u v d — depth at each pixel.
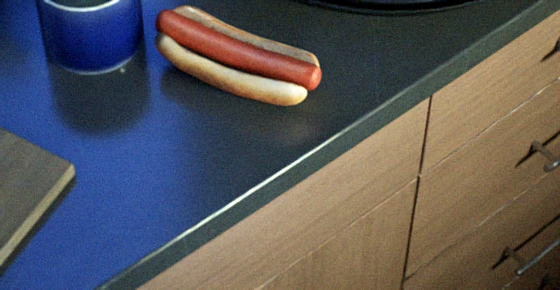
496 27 1.019
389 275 1.204
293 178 0.927
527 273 1.500
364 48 0.994
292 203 0.981
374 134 1.008
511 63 1.108
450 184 1.174
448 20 1.020
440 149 1.112
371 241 1.127
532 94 1.182
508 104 1.157
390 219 1.127
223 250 0.949
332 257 1.090
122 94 0.946
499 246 1.371
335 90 0.964
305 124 0.940
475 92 1.092
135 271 0.851
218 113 0.941
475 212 1.260
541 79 1.176
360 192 1.052
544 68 1.166
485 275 1.397
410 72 0.981
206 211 0.882
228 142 0.924
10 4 0.999
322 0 1.020
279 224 0.987
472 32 1.014
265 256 1.003
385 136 1.023
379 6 1.020
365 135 0.965
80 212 0.872
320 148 0.929
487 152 1.189
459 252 1.297
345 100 0.958
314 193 0.996
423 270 1.257
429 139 1.084
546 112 1.233
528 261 1.376
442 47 1.001
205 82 0.960
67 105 0.935
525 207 1.354
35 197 0.863
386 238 1.146
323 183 0.997
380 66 0.983
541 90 1.194
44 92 0.941
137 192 0.888
